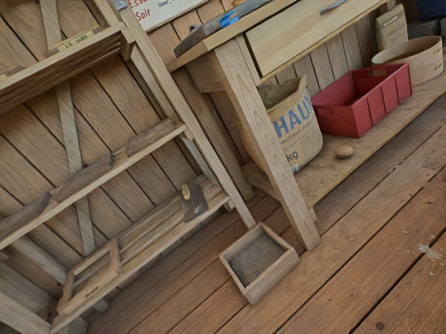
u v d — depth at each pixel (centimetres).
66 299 87.3
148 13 99.8
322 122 118.1
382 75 118.6
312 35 69.5
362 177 111.8
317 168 101.4
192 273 112.7
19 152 95.2
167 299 107.4
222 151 123.2
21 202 99.2
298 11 65.7
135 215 120.7
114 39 76.4
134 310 110.8
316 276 83.8
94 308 123.4
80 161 102.7
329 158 103.1
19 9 84.9
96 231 114.6
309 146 102.2
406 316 63.6
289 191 80.6
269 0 70.0
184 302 101.2
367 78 126.0
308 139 100.9
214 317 89.2
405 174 101.4
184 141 116.0
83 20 93.2
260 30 62.4
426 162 101.4
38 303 99.4
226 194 99.9
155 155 117.7
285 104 89.9
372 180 107.5
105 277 87.6
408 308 64.7
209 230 133.4
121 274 88.6
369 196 101.1
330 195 112.0
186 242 134.3
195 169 128.6
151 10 100.0
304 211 86.2
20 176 96.7
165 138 81.5
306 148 101.8
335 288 77.6
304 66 142.3
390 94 106.2
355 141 104.3
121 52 95.2
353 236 89.6
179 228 95.6
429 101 103.1
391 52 138.7
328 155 105.2
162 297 109.3
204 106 113.4
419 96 109.5
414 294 66.6
